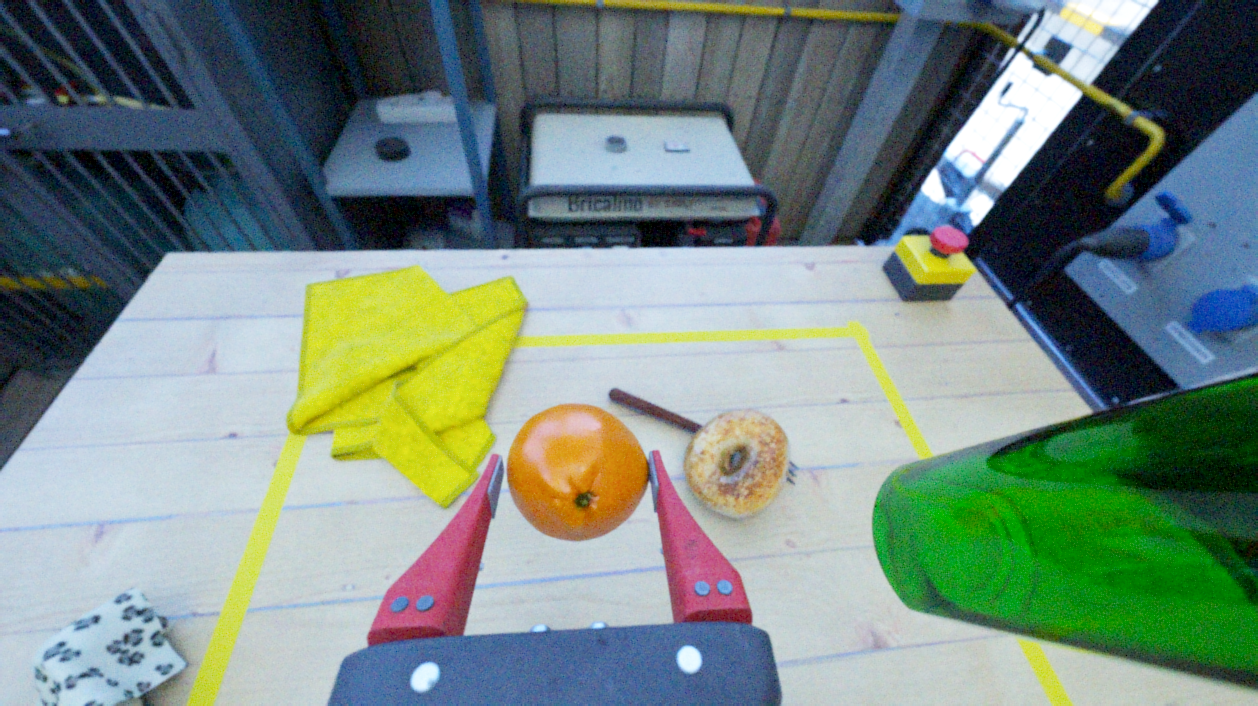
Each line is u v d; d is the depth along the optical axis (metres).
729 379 0.489
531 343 0.497
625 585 0.359
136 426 0.406
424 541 0.367
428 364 0.447
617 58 1.217
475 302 0.525
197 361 0.451
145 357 0.449
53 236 0.885
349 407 0.428
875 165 1.576
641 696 0.098
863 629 0.353
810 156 1.518
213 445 0.401
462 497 0.391
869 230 1.782
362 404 0.431
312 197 0.996
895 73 1.208
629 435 0.187
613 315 0.532
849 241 1.827
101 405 0.416
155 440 0.400
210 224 0.912
